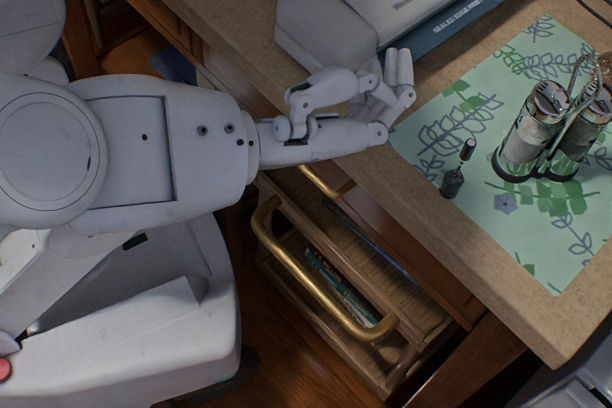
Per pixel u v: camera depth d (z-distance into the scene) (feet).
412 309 3.490
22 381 3.451
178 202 1.368
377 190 2.262
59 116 1.166
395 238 2.626
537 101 1.929
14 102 1.109
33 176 1.125
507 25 2.627
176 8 2.672
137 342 3.612
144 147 1.329
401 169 2.242
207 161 1.401
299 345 4.932
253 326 4.985
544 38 2.602
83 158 1.192
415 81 2.441
